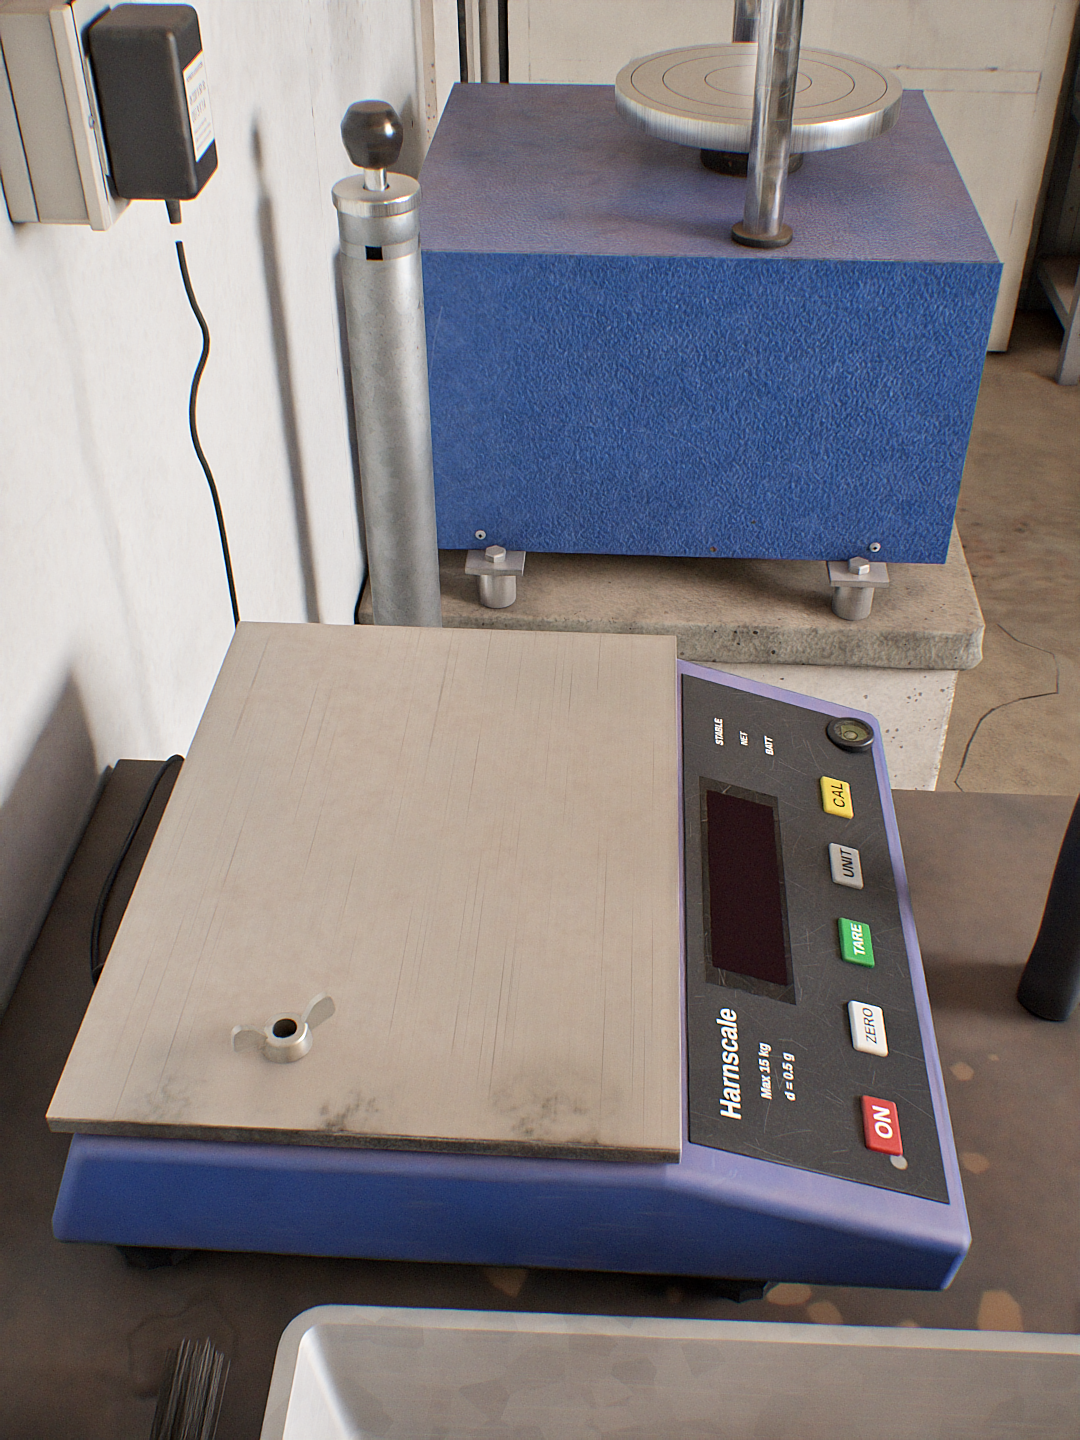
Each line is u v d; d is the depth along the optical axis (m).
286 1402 0.439
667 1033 0.510
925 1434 0.468
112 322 0.762
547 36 2.653
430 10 2.821
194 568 0.923
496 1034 0.510
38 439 0.672
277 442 1.128
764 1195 0.486
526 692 0.660
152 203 0.818
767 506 1.408
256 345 1.054
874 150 1.478
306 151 1.189
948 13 2.567
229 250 0.975
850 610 1.443
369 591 1.491
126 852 0.716
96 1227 0.516
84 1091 0.492
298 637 0.693
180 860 0.577
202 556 0.939
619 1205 0.488
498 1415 0.473
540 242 1.289
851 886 0.612
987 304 1.272
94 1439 0.501
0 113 0.605
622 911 0.555
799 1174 0.495
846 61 1.457
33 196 0.626
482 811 0.599
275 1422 0.435
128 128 0.613
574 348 1.320
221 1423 0.505
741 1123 0.503
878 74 1.422
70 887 0.705
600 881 0.568
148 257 0.814
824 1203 0.490
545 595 1.486
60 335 0.694
